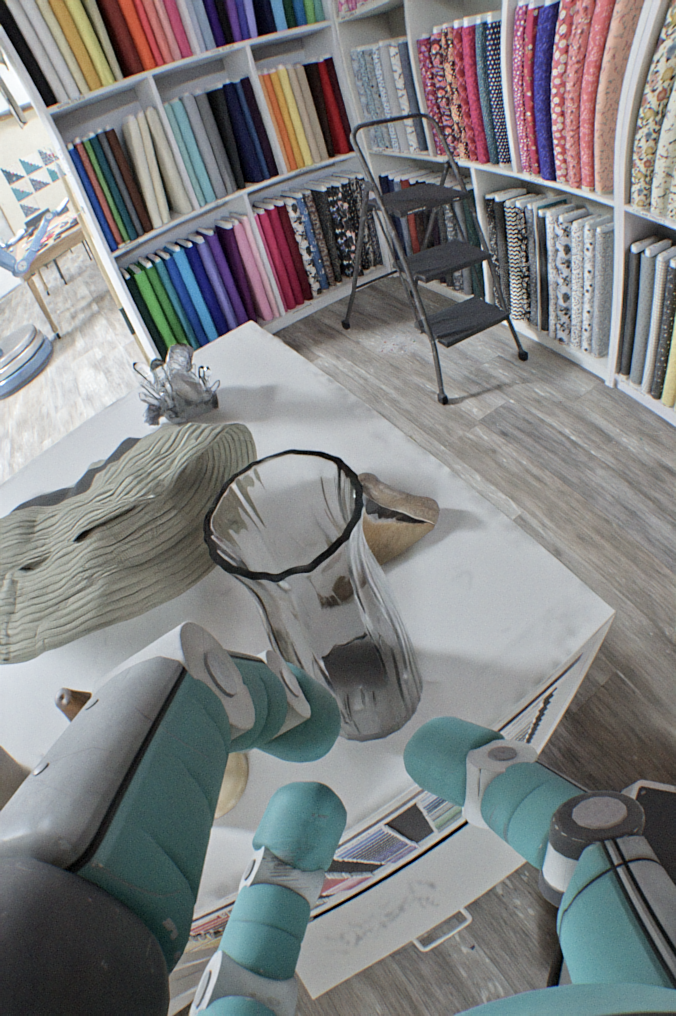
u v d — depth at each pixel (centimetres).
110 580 36.6
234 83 160.1
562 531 149.3
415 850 74.7
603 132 112.0
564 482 160.2
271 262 231.5
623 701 113.4
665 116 94.9
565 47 103.1
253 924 8.4
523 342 210.0
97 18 123.8
